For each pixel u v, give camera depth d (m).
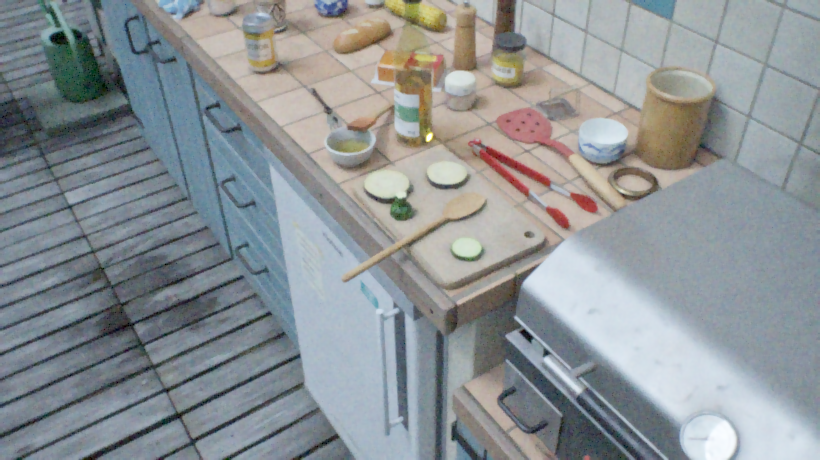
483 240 1.197
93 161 2.988
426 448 1.487
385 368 1.331
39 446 2.003
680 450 0.883
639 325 0.949
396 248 1.168
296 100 1.565
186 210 2.746
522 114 1.486
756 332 0.911
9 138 3.134
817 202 1.248
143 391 2.132
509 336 1.107
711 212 1.083
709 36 1.304
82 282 2.471
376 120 1.501
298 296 1.782
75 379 2.169
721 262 1.004
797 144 1.239
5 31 3.885
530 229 1.215
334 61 1.689
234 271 2.496
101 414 2.076
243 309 2.364
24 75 3.529
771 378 0.859
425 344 1.289
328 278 1.535
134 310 2.372
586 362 0.981
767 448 0.821
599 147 1.337
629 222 1.070
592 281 1.005
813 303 0.945
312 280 1.634
